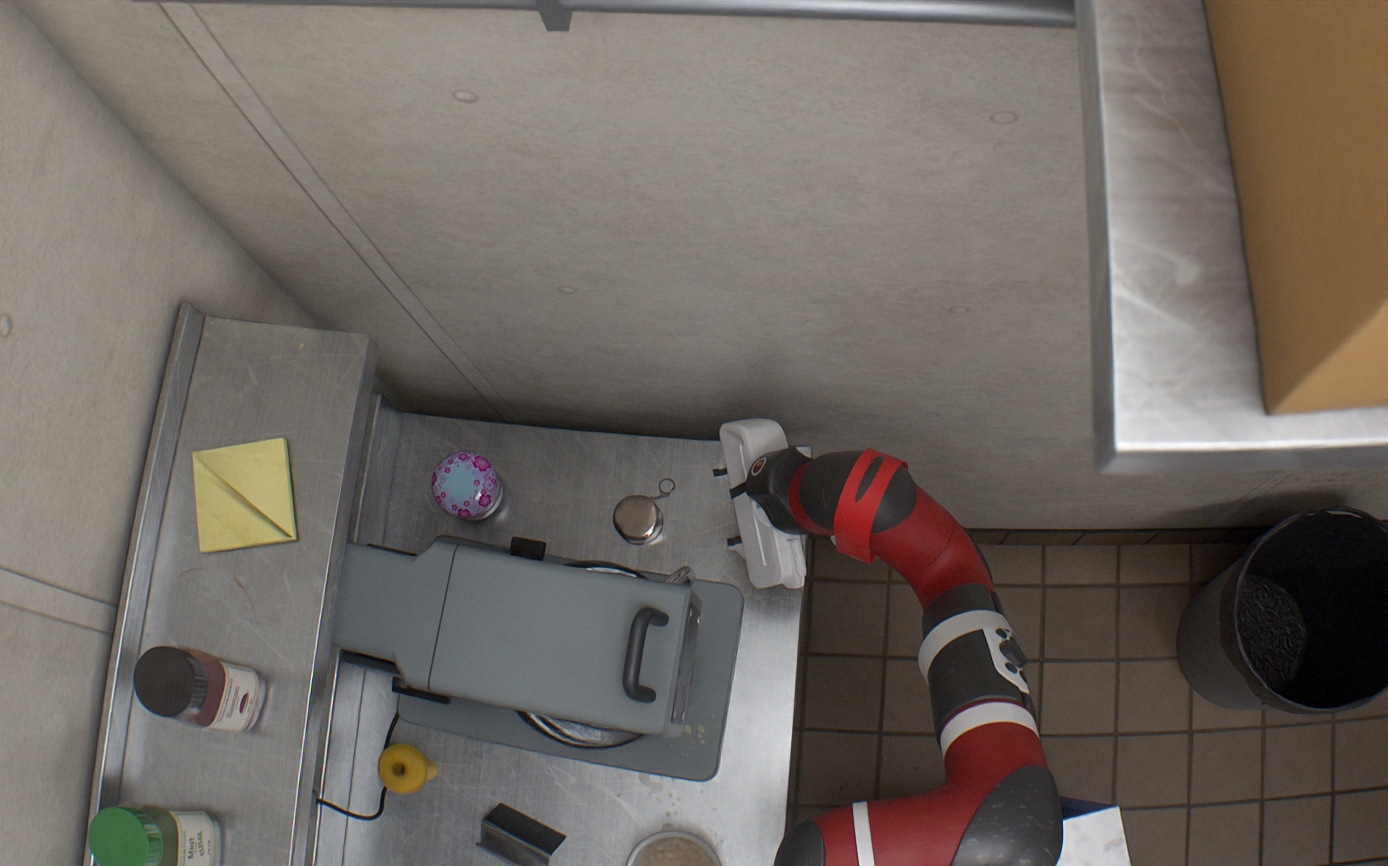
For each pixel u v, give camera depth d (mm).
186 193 1169
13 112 880
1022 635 2338
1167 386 360
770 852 1397
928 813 890
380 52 902
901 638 2352
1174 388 360
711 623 1524
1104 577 2387
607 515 1642
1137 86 413
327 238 1238
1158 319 372
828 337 1368
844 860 865
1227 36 399
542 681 1141
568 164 1039
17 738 810
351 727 1468
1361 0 286
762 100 922
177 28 893
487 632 1168
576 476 1671
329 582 1042
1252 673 1805
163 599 1023
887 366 1446
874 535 1223
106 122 1020
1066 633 2333
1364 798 2085
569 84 922
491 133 1001
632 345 1445
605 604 1181
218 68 942
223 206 1193
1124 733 2217
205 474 1078
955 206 1056
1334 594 2151
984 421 1635
